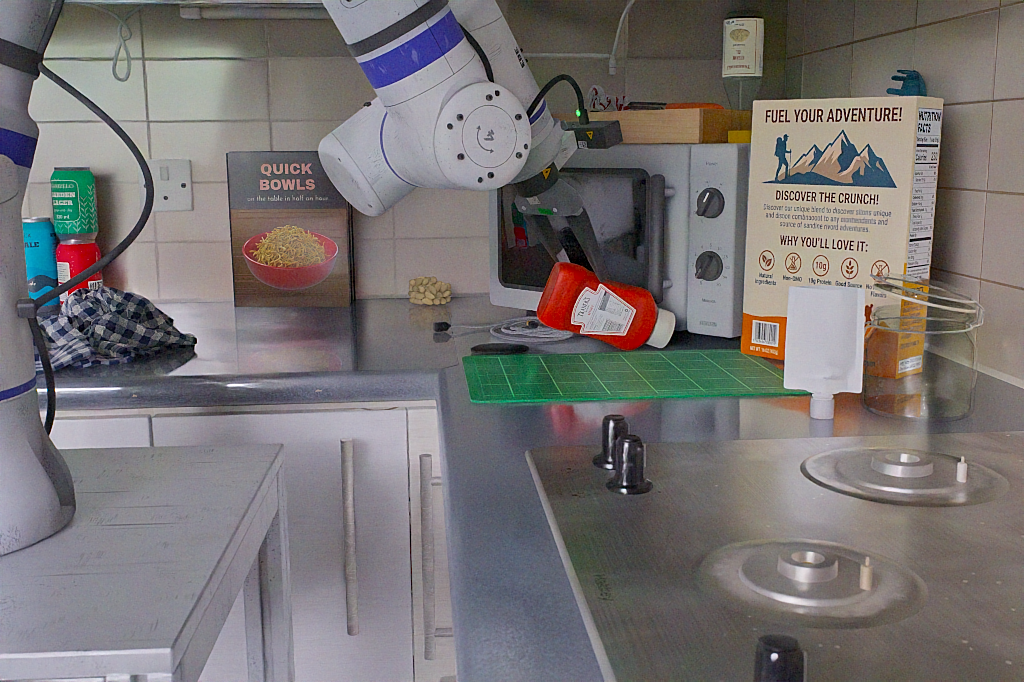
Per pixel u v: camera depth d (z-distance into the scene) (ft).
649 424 3.258
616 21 5.906
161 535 2.632
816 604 1.898
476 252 6.062
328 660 4.307
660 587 1.988
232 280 5.966
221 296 5.976
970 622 1.832
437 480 3.866
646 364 4.105
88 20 5.660
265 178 5.612
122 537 2.620
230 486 3.009
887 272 3.806
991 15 3.878
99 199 5.825
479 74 3.205
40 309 5.589
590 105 5.422
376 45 3.069
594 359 4.209
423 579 3.929
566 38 5.898
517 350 4.320
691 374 3.919
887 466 2.601
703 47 5.973
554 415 3.377
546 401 3.563
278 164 5.597
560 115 5.048
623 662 1.701
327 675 4.318
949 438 2.975
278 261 5.688
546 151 3.919
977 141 3.993
